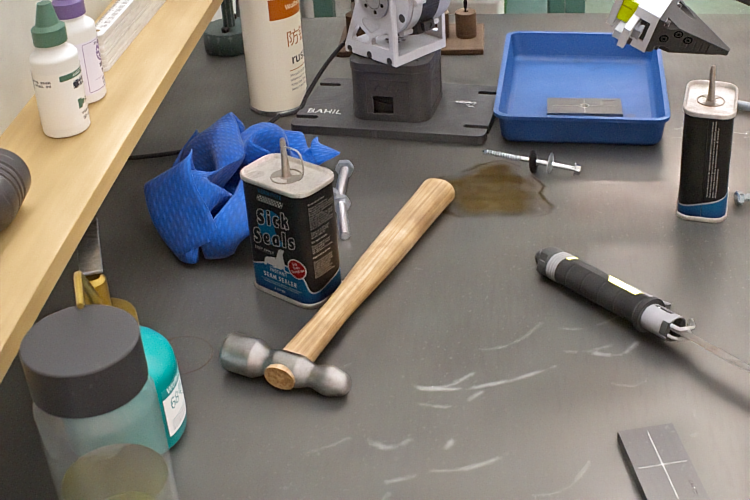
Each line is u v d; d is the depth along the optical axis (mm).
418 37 1227
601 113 1218
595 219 1056
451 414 834
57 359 591
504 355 890
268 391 868
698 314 920
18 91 926
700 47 946
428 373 877
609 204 1078
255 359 866
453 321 933
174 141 1245
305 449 810
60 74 851
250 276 1006
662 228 1036
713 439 792
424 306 953
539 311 938
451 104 1259
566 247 1018
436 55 1226
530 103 1271
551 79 1325
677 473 754
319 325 900
